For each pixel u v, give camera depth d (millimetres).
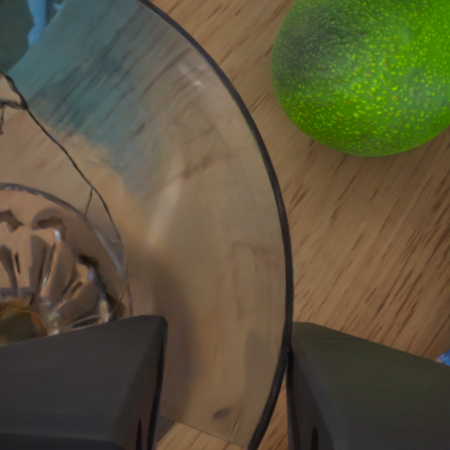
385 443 69
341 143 239
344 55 222
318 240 271
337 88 225
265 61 282
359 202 274
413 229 273
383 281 269
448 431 71
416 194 275
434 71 226
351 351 106
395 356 104
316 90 228
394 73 222
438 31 227
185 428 257
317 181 274
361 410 77
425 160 278
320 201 273
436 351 265
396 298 268
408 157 277
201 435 257
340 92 225
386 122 229
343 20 224
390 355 104
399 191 275
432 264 271
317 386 88
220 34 283
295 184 274
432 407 78
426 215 274
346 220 272
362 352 106
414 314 267
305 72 229
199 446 256
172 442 256
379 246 271
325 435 75
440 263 271
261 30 284
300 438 104
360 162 276
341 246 270
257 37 283
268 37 283
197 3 285
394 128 231
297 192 273
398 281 269
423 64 224
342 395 82
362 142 235
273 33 284
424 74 225
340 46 223
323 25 227
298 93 233
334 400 80
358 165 276
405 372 94
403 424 72
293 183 274
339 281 268
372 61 221
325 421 76
